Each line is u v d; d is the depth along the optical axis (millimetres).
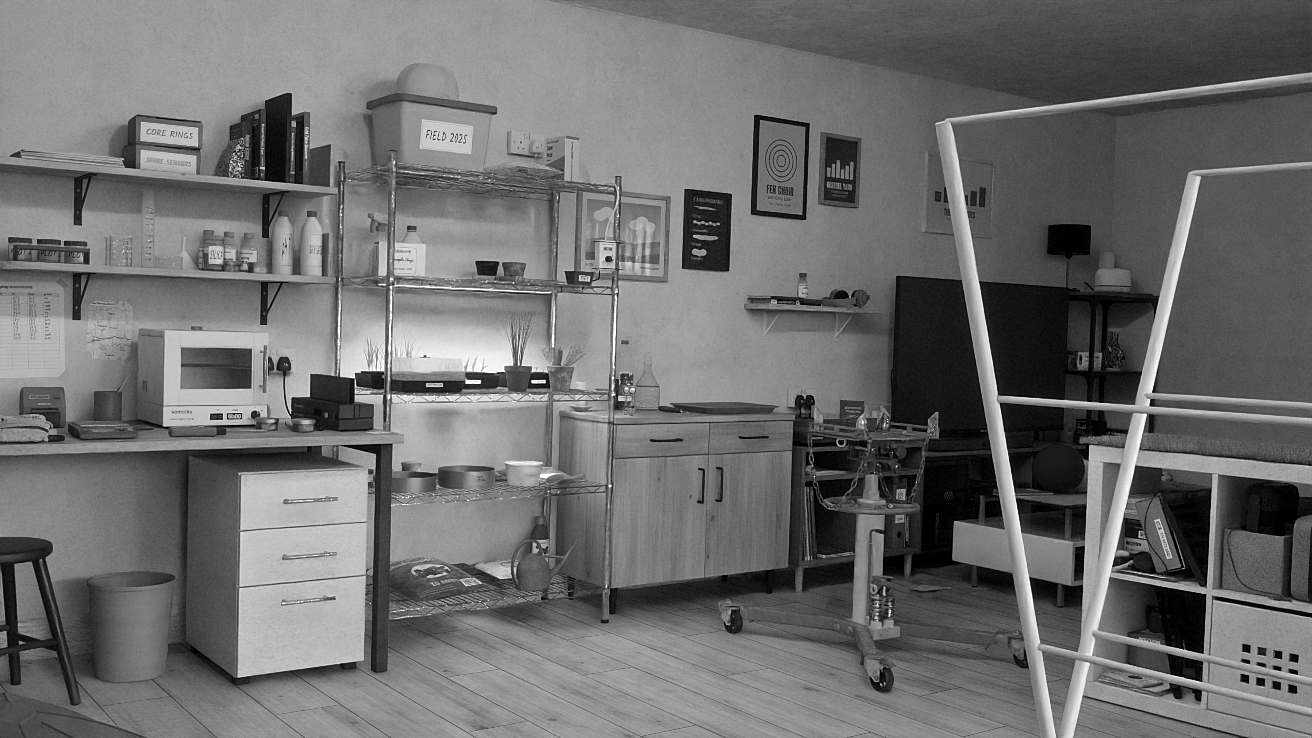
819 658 4311
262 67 4338
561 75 5041
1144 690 3816
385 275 4244
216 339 3927
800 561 5326
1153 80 6184
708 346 5551
